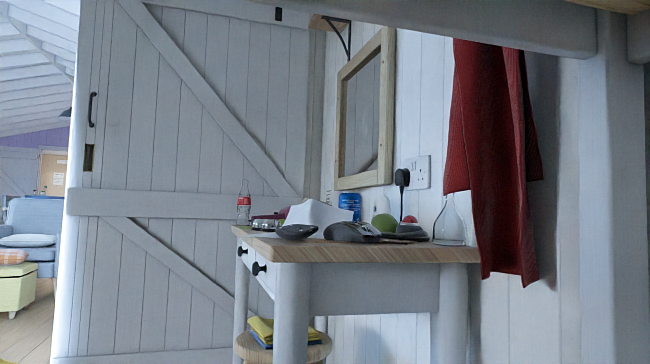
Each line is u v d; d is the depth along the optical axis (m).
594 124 0.520
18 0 3.422
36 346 2.376
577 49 0.512
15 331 2.643
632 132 0.511
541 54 0.717
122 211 1.711
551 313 0.666
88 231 1.687
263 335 1.089
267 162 1.897
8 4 3.745
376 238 0.805
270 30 1.958
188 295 1.780
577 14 0.515
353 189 1.574
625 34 0.518
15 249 3.167
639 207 0.507
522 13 0.491
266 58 1.943
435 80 1.046
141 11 1.783
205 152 1.837
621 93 0.510
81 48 1.722
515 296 0.743
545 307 0.678
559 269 0.657
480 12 0.474
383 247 0.748
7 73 5.101
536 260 0.684
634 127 0.513
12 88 5.452
